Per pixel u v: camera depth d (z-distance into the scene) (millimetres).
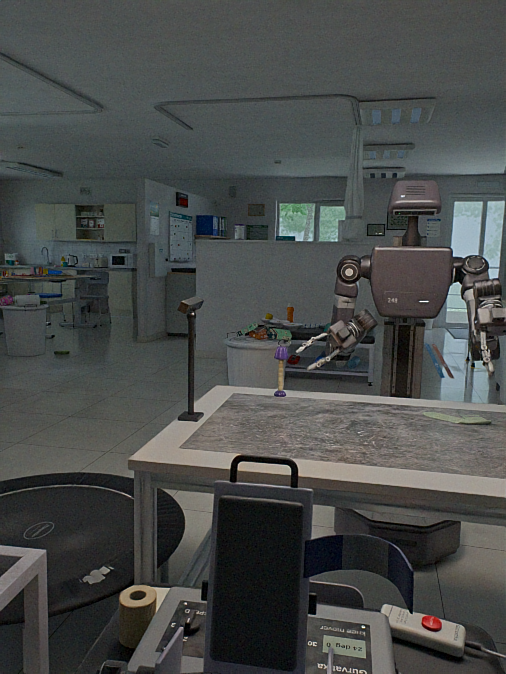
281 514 706
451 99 4806
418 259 2086
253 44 3619
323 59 3869
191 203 8883
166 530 1955
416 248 2085
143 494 1324
